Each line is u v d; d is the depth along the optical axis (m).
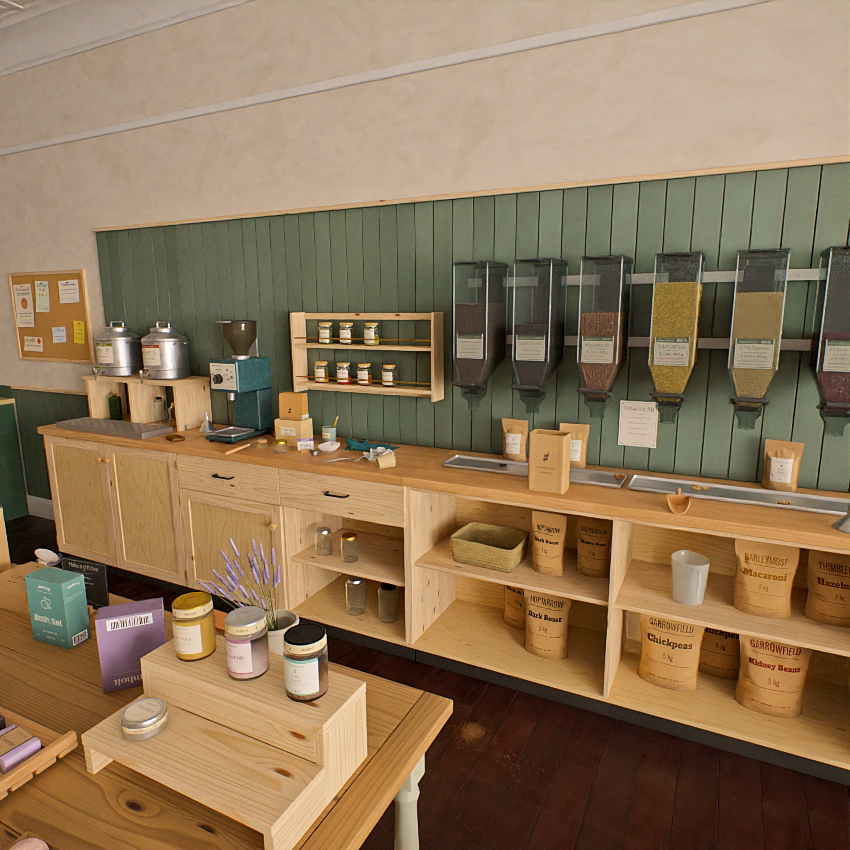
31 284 4.223
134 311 3.764
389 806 1.950
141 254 3.650
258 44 3.060
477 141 2.644
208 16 3.167
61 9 3.429
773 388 2.267
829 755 1.995
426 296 2.845
